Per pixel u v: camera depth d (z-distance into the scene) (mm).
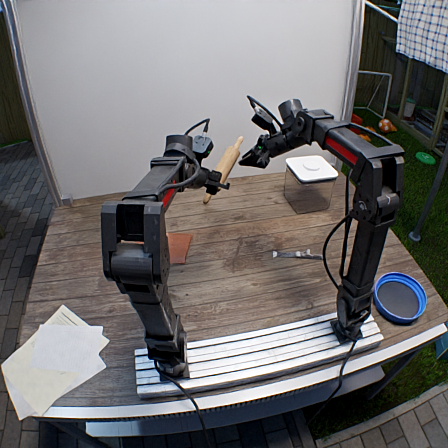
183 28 946
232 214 1187
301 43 1048
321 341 730
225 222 1152
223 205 1231
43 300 871
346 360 682
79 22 843
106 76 997
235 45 1020
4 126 3487
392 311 822
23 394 622
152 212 404
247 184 1343
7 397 1229
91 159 1190
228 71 1080
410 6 1003
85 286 922
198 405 652
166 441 1172
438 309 810
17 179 2944
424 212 1962
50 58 895
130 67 997
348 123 607
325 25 1009
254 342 738
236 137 1263
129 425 1033
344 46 1074
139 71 1014
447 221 2300
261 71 1101
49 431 1130
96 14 841
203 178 758
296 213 1186
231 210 1206
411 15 1018
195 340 787
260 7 937
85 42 897
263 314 847
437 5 872
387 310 827
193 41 984
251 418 1069
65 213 1211
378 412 1213
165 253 439
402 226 2263
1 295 1773
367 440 1108
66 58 914
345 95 1204
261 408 1101
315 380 690
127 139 1172
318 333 749
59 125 1067
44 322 809
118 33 907
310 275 950
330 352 704
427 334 752
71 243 1073
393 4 3380
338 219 1155
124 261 415
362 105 4503
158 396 657
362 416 1202
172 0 871
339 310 692
